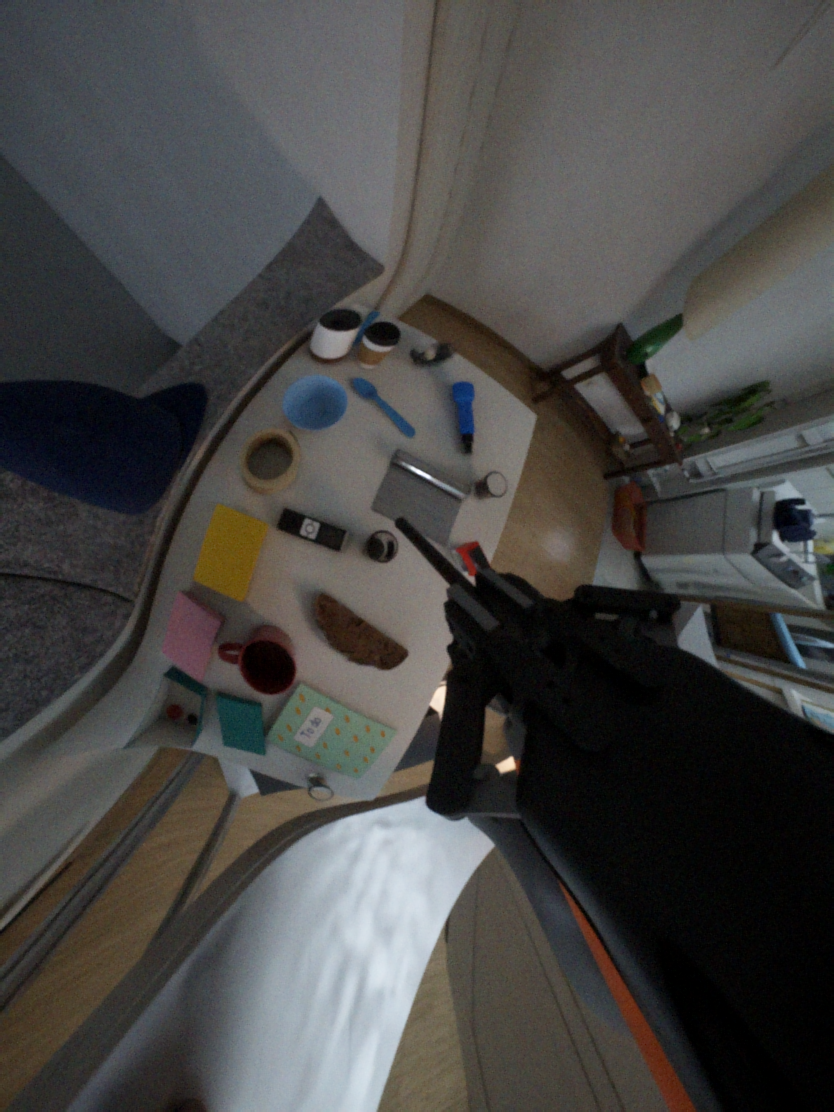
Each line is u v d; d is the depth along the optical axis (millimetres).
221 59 441
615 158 847
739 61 787
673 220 884
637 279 959
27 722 282
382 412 539
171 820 854
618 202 878
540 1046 1001
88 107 589
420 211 496
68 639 277
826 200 757
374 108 382
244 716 390
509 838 446
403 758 1008
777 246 782
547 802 50
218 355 364
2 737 275
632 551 2122
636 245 916
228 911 366
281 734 422
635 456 1828
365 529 515
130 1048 344
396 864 470
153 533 326
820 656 1527
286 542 466
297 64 401
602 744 51
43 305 849
